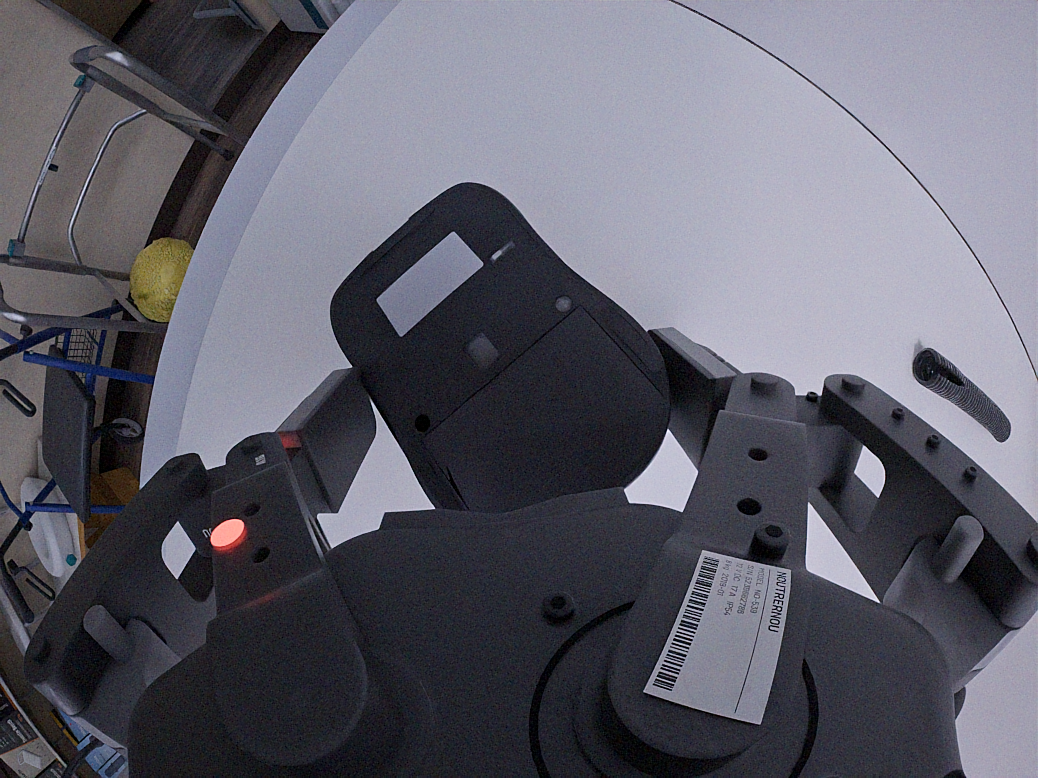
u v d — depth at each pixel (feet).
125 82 1.642
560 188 0.428
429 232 0.358
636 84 0.416
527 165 0.428
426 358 0.330
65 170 1.531
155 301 2.638
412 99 0.426
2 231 1.042
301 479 0.226
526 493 0.287
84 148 1.628
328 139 0.432
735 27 0.391
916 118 0.299
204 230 0.453
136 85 1.791
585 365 0.296
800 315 0.427
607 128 0.421
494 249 0.336
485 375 0.314
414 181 0.432
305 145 0.433
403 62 0.422
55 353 1.626
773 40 0.372
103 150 1.699
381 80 0.425
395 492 0.454
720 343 0.433
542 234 0.432
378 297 0.357
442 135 0.428
